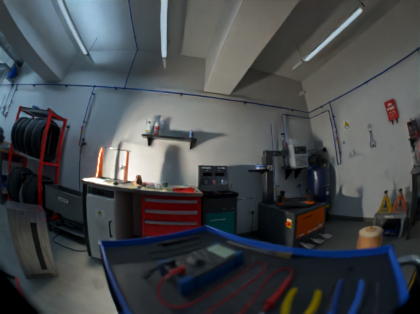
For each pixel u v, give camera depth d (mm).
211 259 238
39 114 1315
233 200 1534
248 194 2116
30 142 943
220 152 2220
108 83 2058
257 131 2506
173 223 1171
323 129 2585
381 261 86
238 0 1076
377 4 957
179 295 141
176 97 2311
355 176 1723
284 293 131
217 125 2346
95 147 1721
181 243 364
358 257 145
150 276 182
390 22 976
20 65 1382
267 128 2582
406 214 624
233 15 1192
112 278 126
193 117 2282
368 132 1618
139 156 1884
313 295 102
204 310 109
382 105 1385
